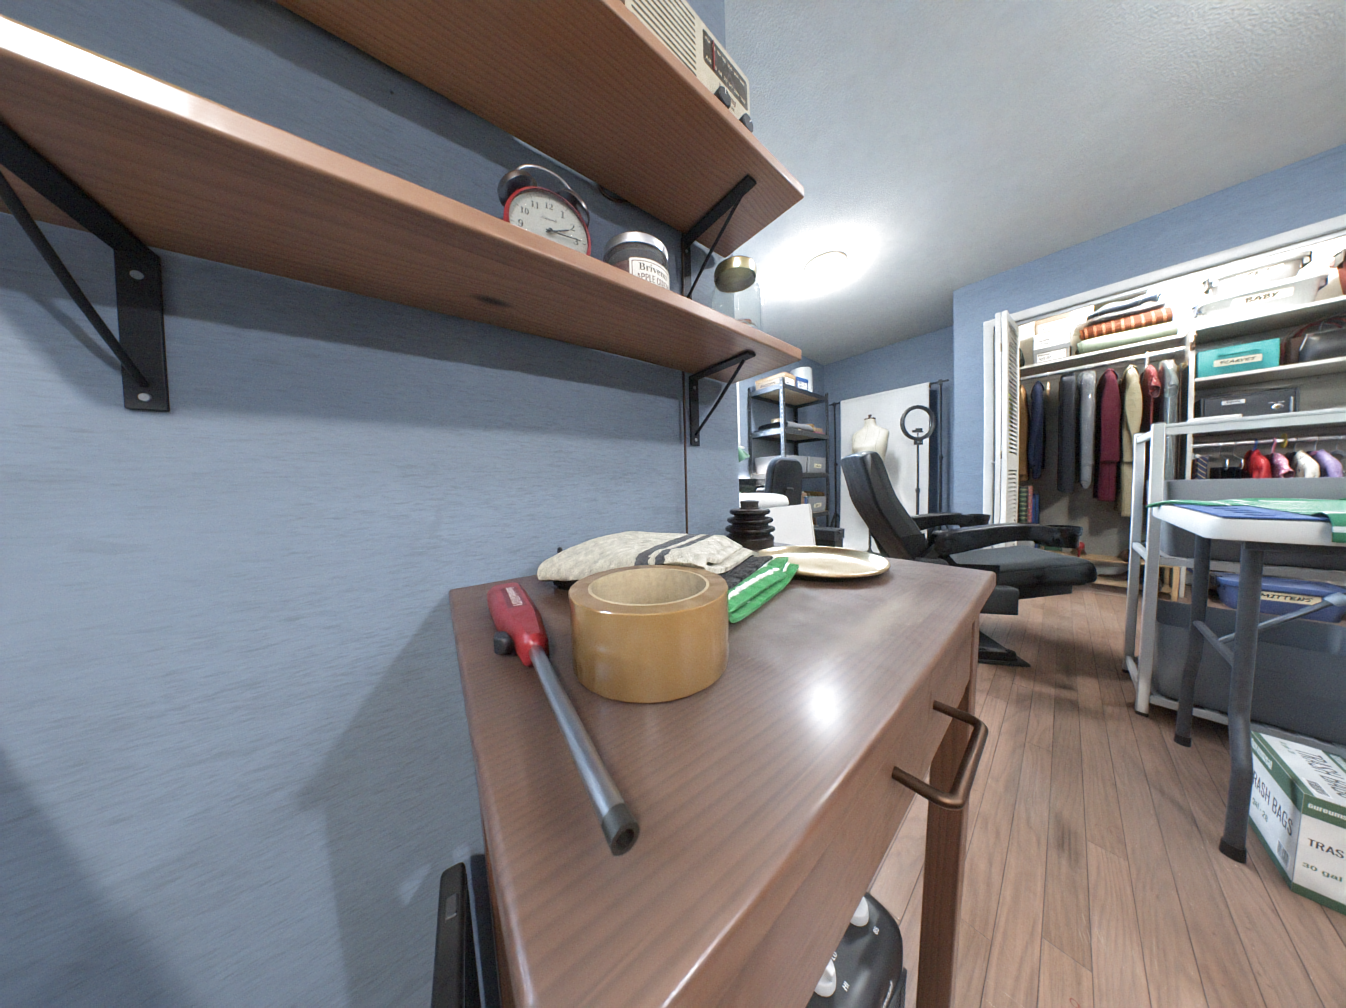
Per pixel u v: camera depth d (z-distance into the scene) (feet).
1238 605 2.044
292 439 0.966
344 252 0.832
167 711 0.821
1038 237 6.456
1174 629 3.135
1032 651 4.695
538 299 1.108
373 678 1.097
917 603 0.918
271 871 0.940
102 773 0.757
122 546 0.775
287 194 0.655
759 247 6.826
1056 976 1.557
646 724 0.483
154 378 0.791
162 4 0.776
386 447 1.112
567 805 0.355
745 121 1.414
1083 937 1.690
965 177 5.150
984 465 8.080
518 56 1.033
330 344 1.012
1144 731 3.084
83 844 0.738
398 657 1.141
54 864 0.713
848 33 3.410
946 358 10.530
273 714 0.947
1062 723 3.267
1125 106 4.056
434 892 1.208
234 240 0.764
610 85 1.128
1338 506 2.068
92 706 0.749
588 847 0.310
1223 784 2.487
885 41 3.474
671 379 1.895
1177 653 3.131
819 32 3.403
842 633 0.757
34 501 0.697
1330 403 5.692
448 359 1.219
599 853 0.304
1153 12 3.175
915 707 0.546
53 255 0.579
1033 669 4.247
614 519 1.685
